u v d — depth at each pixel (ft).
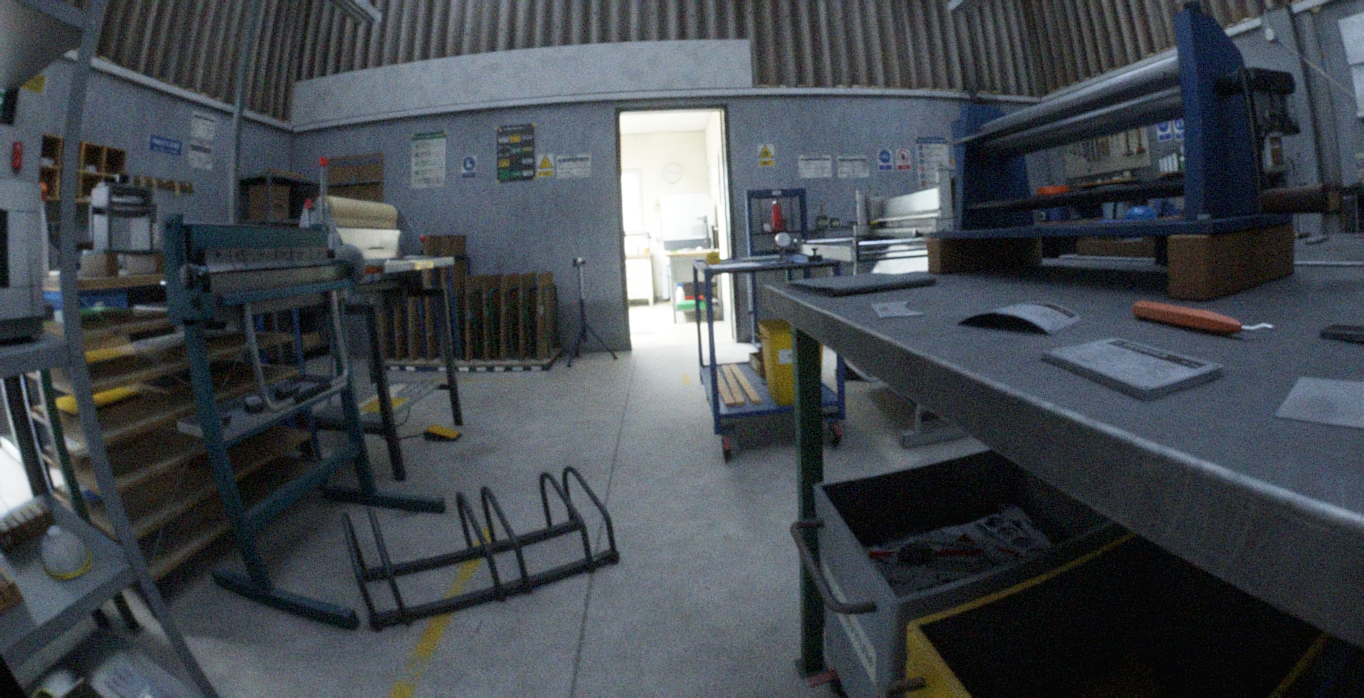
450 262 8.005
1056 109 1.953
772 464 6.630
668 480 6.243
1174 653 1.310
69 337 0.950
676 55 15.027
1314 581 0.194
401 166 13.711
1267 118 6.228
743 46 15.325
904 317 1.586
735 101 15.230
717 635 3.265
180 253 2.571
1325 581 0.181
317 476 3.847
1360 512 0.177
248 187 10.868
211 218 9.197
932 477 2.841
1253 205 1.326
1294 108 6.144
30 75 0.871
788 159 15.398
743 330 15.041
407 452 6.589
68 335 0.944
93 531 0.881
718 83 15.179
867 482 2.784
